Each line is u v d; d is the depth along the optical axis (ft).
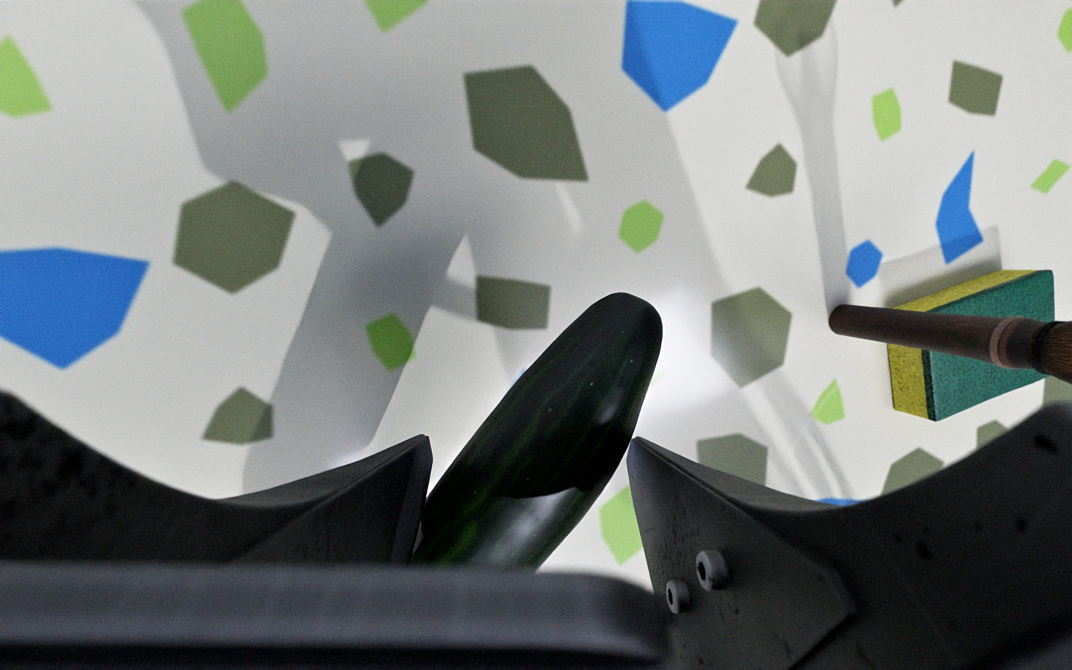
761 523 0.223
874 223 0.812
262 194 0.608
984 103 0.818
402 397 0.690
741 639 0.241
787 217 0.774
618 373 0.396
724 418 0.814
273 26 0.580
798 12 0.719
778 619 0.206
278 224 0.618
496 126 0.655
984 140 0.831
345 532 0.272
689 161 0.722
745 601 0.235
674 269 0.747
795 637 0.194
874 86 0.768
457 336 0.692
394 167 0.636
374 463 0.330
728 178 0.741
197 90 0.574
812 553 0.187
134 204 0.580
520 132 0.663
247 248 0.615
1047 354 0.539
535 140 0.669
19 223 0.559
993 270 0.885
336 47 0.598
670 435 0.797
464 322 0.691
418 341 0.681
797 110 0.746
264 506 0.199
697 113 0.712
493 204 0.671
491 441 0.403
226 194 0.599
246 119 0.590
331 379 0.665
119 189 0.575
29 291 0.573
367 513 0.304
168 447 0.635
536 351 0.722
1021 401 0.957
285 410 0.658
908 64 0.774
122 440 0.621
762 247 0.774
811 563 0.182
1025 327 0.563
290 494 0.250
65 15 0.536
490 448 0.401
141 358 0.610
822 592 0.176
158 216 0.588
